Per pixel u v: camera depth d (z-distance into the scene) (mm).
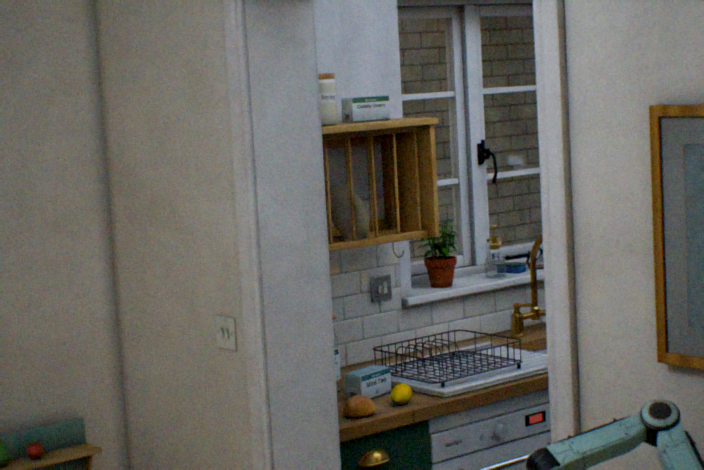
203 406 3848
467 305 5035
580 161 2697
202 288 3786
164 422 4020
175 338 3922
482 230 5305
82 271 4089
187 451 3939
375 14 4715
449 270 4995
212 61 3629
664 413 2449
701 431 2544
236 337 3684
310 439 3679
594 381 2731
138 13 3884
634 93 2577
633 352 2647
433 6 5128
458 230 5288
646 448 2648
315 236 3656
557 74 2690
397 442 4072
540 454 2436
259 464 3630
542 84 2731
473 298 5051
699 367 2504
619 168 2624
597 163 2664
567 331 2743
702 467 2381
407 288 4863
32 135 3971
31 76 3960
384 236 4496
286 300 3608
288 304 3613
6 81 3914
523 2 5378
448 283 5008
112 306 4155
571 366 2749
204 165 3712
